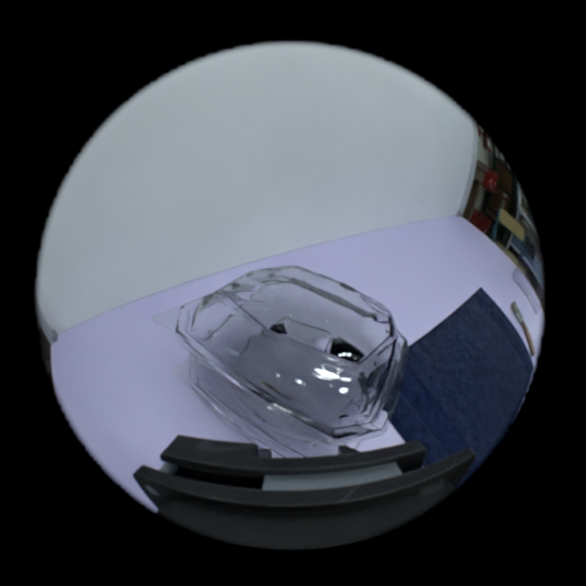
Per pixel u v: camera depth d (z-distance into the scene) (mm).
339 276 477
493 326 396
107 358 309
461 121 453
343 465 58
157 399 280
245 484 61
